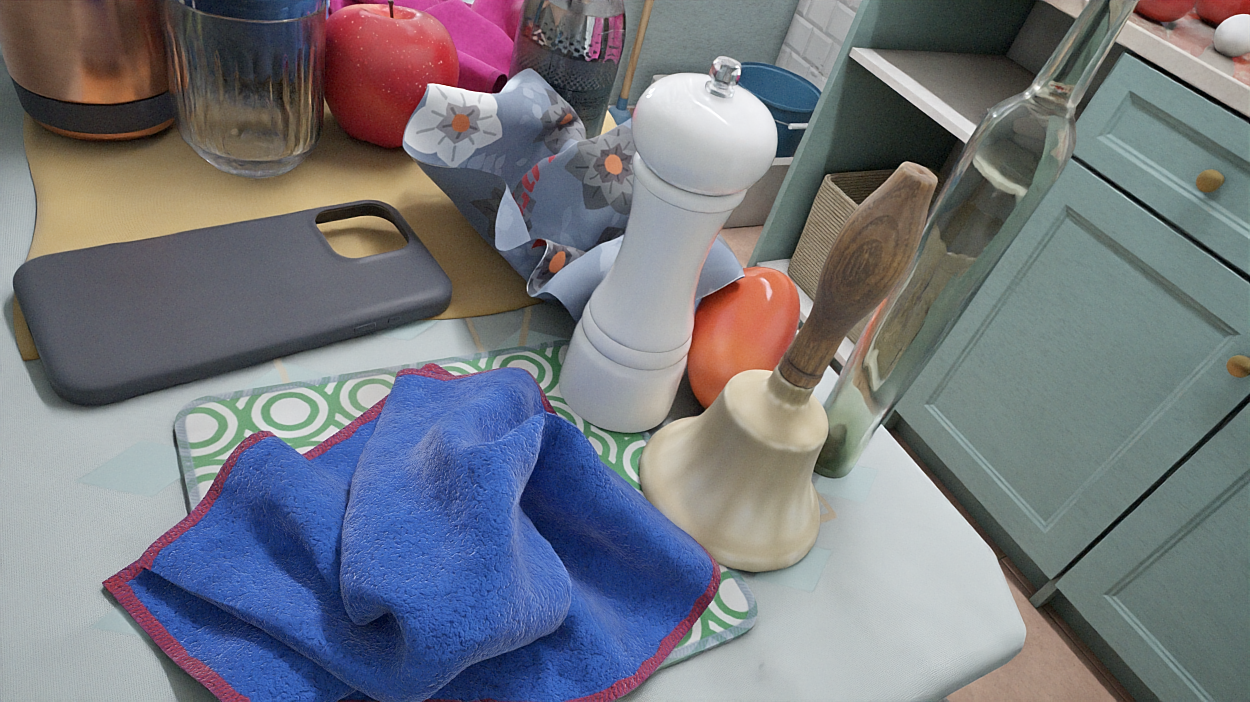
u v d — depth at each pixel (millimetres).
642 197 303
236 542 273
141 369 314
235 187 427
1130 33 1234
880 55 1733
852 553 353
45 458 289
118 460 295
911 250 268
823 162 1942
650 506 309
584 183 420
